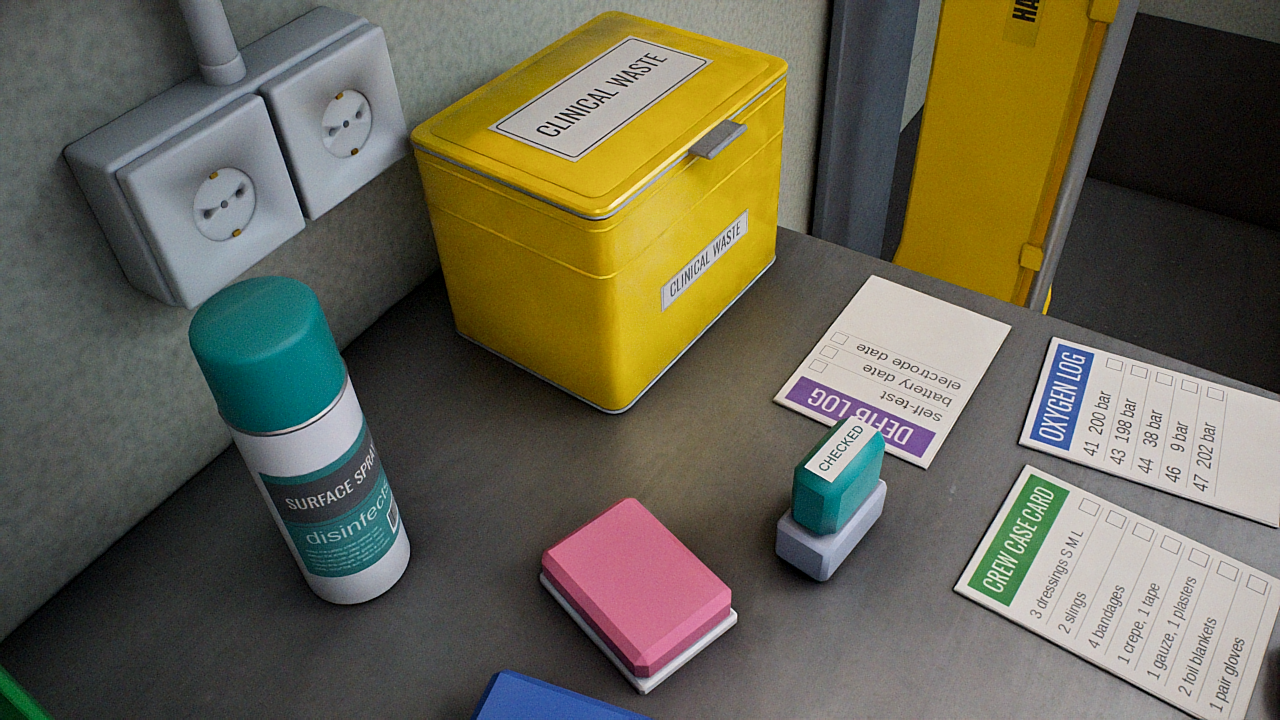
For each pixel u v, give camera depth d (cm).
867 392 62.3
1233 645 48.5
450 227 60.5
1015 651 49.2
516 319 62.2
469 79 69.7
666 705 48.0
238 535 56.6
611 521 52.5
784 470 58.3
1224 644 48.6
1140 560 52.4
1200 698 46.6
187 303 49.5
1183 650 48.5
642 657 46.9
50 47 43.8
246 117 48.4
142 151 45.5
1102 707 46.8
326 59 51.5
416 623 51.9
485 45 69.8
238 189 50.4
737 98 58.8
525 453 60.2
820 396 62.2
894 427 60.1
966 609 51.1
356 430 46.4
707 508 56.6
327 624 52.1
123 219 46.6
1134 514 54.6
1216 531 53.7
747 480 57.9
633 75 61.0
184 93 49.0
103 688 49.8
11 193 44.7
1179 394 60.9
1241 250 210.8
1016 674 48.3
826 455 49.0
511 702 45.3
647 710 47.9
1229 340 190.9
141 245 47.4
